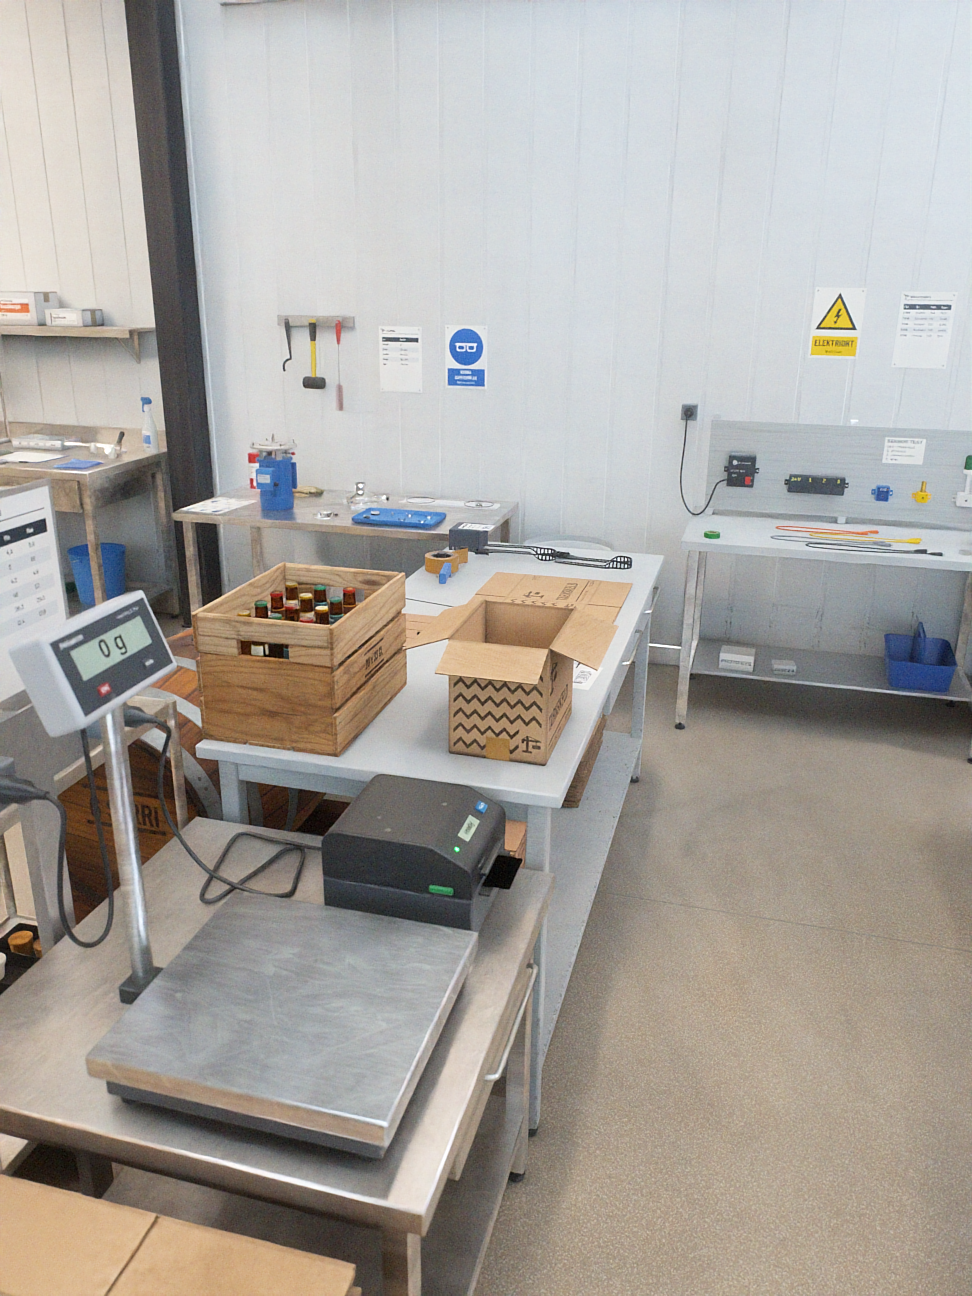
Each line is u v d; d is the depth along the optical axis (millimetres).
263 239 4733
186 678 2675
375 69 4359
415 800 1760
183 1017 1380
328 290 4728
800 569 4562
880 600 4512
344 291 4709
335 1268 1181
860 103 3926
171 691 2617
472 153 4364
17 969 2378
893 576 4464
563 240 4379
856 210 4047
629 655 2966
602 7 4055
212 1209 1798
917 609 4486
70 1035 1470
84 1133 1314
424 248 4548
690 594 3978
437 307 4618
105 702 1294
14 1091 1368
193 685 2657
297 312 4803
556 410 4625
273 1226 1767
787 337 4266
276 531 5210
